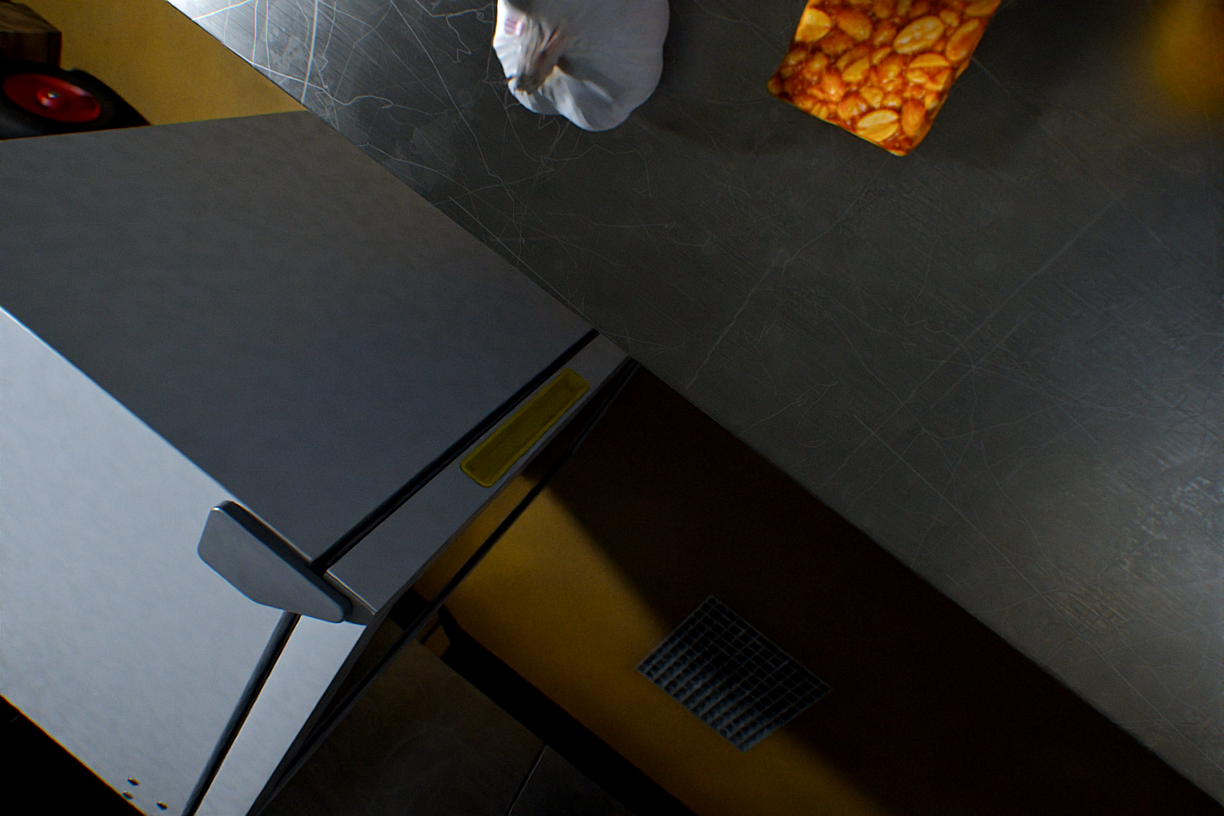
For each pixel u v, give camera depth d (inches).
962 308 8.61
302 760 30.16
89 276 19.65
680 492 53.90
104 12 54.62
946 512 9.73
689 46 8.50
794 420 9.96
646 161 9.23
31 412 19.02
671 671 62.37
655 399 51.41
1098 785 51.48
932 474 9.58
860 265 8.82
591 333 32.78
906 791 57.95
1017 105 7.61
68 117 53.43
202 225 23.35
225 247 23.21
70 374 17.74
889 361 9.17
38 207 20.35
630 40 7.45
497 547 63.04
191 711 22.71
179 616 20.60
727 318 9.70
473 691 61.75
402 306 25.91
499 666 69.51
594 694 66.35
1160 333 8.00
